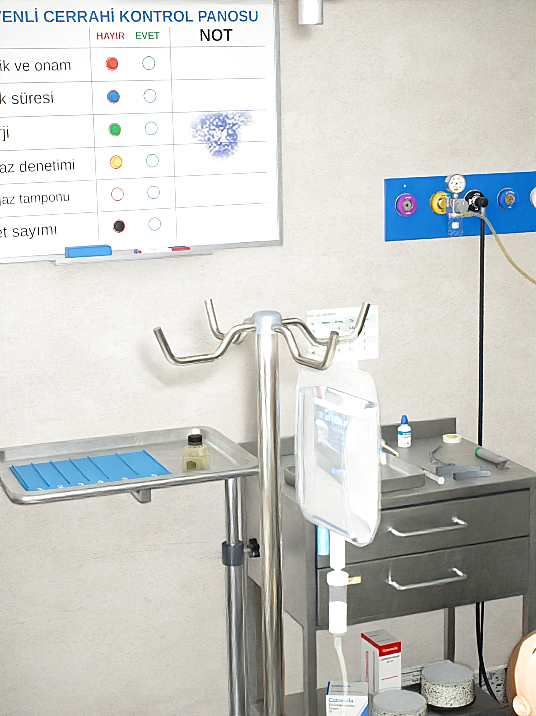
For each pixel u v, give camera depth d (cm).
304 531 320.8
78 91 329.5
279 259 357.8
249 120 346.6
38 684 354.8
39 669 354.2
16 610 349.0
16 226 330.0
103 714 363.1
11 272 332.8
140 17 331.7
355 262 365.9
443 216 372.3
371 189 363.8
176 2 334.3
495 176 375.9
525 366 391.5
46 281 336.3
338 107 356.1
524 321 388.6
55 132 329.3
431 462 351.6
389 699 355.9
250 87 345.1
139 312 346.5
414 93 363.2
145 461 326.5
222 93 342.7
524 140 378.0
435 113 366.5
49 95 327.2
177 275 348.4
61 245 334.8
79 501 349.8
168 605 364.2
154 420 353.2
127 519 355.5
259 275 356.5
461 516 334.6
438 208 369.2
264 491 109.7
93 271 340.2
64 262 328.4
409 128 364.6
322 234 361.0
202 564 365.7
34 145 328.0
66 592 353.0
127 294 344.5
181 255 338.9
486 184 375.3
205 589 367.3
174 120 339.5
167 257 337.6
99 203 336.4
